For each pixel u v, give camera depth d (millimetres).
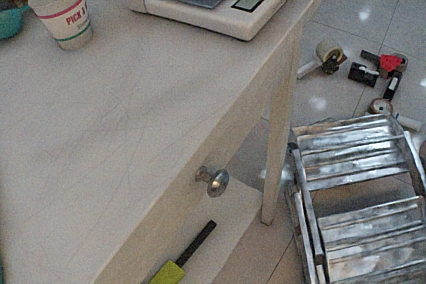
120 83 337
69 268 224
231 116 314
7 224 251
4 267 228
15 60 398
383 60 1429
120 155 281
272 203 930
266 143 1290
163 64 347
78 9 350
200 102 307
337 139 1059
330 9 1806
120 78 342
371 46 1575
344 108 1349
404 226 892
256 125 1349
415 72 1434
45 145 299
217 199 997
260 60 333
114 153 284
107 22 417
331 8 1812
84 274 221
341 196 1115
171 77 333
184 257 876
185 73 334
